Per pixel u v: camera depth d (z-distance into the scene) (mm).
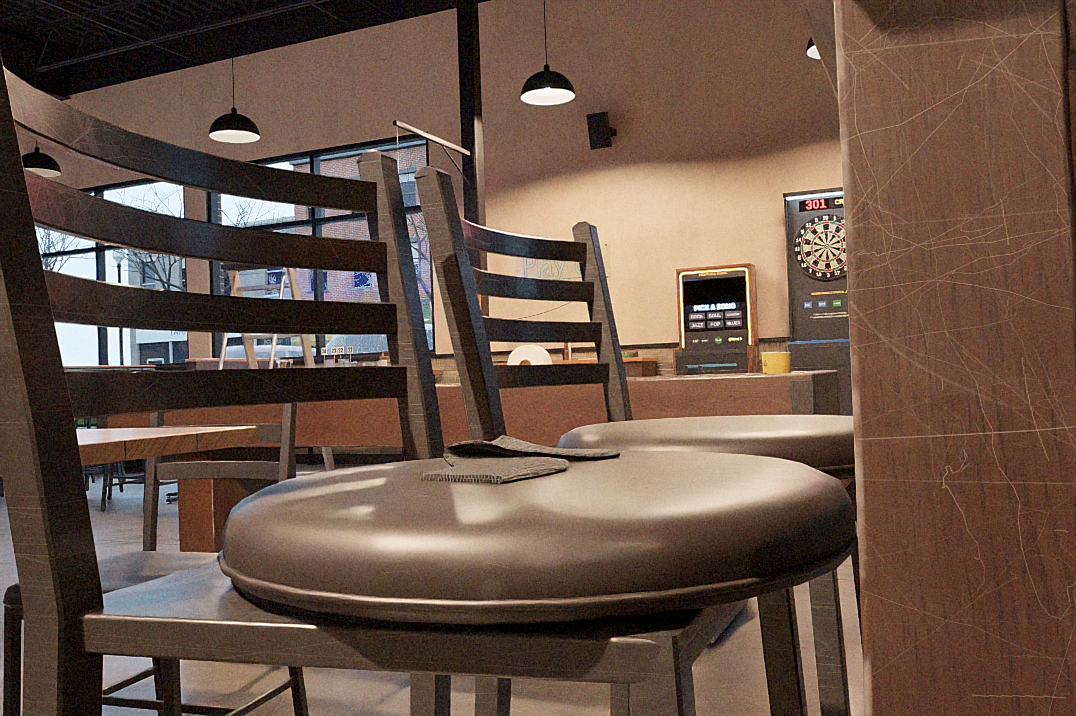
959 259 278
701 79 7790
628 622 440
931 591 281
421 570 426
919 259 282
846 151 291
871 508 288
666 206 7912
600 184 8153
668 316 7905
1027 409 270
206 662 2750
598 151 8160
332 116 9301
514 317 8487
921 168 282
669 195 7902
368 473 652
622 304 8071
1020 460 271
